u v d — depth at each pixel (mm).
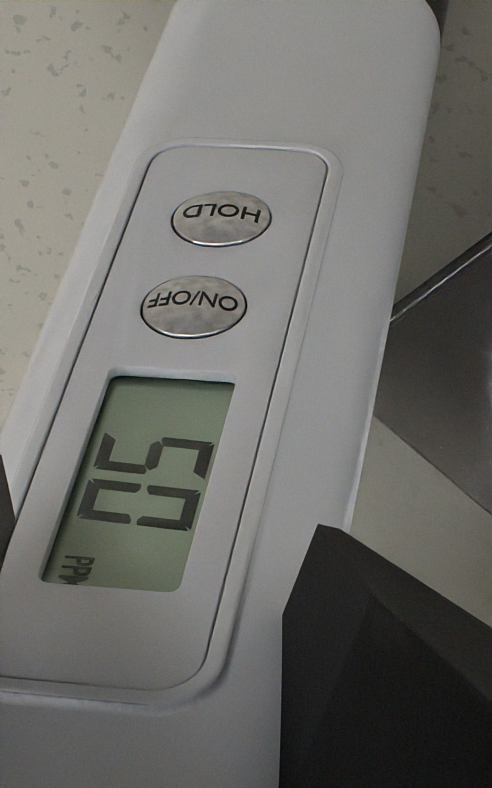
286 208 169
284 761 129
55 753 127
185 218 168
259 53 190
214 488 143
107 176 180
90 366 154
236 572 137
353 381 158
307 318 157
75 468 146
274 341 155
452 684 107
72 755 126
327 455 150
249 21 195
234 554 138
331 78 186
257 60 189
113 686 130
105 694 129
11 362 286
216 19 195
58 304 165
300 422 150
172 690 129
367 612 118
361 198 173
